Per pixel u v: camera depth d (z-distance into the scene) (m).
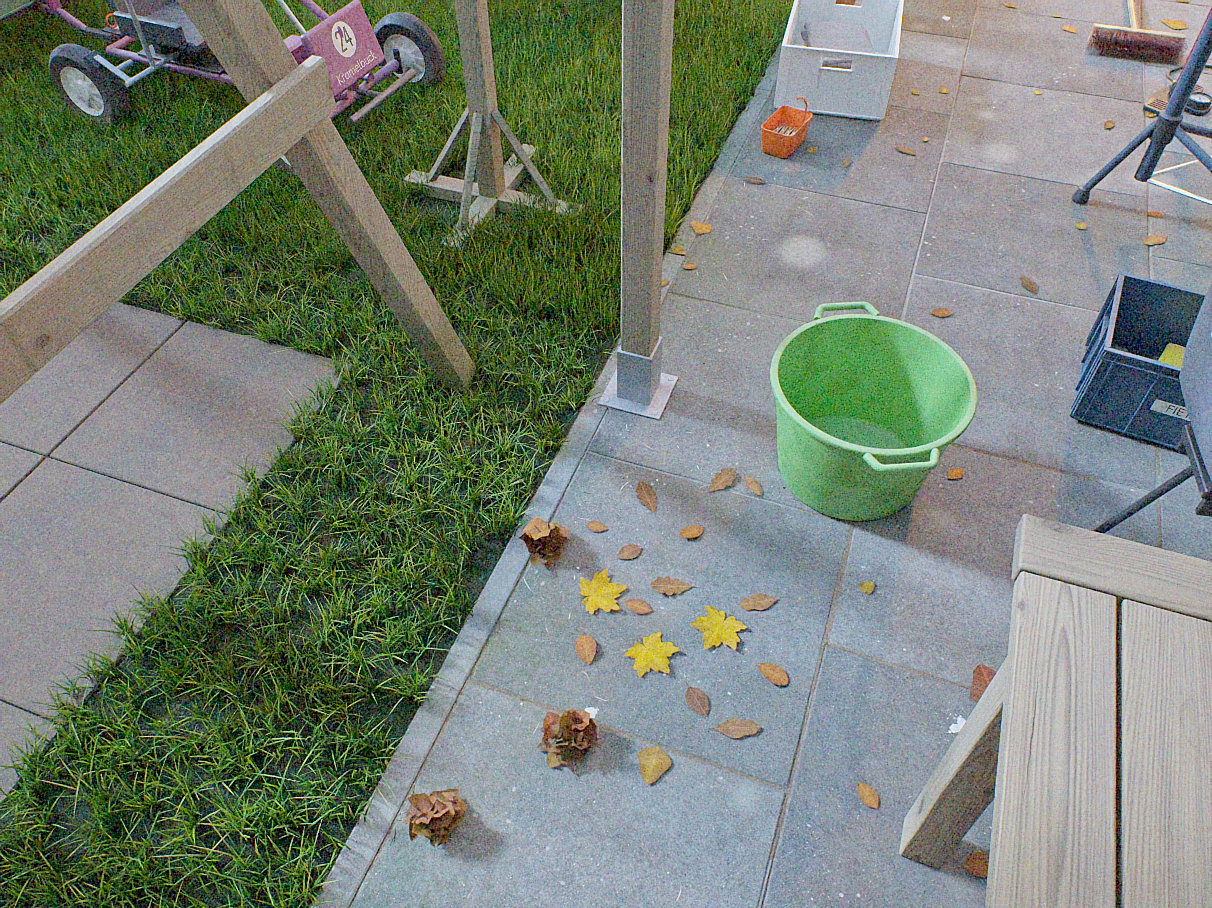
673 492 1.986
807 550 1.881
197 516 1.909
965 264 2.511
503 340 2.319
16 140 2.855
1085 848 0.772
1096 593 0.939
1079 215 2.660
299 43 2.857
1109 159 2.860
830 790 1.551
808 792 1.549
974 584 1.823
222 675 1.685
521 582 1.835
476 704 1.660
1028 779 0.811
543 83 3.102
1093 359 2.084
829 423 2.111
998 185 2.768
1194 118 3.022
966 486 1.990
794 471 1.905
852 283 2.460
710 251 2.559
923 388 1.965
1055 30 3.461
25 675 1.700
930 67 3.273
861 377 2.045
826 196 2.736
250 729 1.578
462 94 3.051
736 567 1.854
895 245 2.571
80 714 1.617
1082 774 0.814
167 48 3.014
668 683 1.685
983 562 1.858
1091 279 2.463
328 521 1.926
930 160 2.865
